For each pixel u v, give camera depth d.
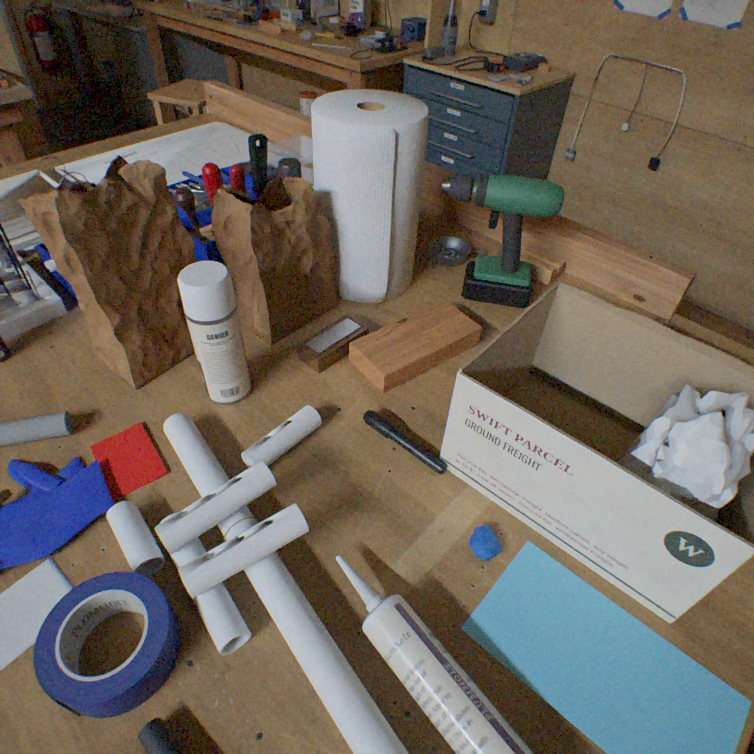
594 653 0.515
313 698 0.477
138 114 3.788
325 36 2.496
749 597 0.562
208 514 0.541
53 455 0.658
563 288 0.690
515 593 0.557
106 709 0.439
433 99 2.268
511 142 2.134
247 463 0.658
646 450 0.531
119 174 0.645
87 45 4.238
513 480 0.592
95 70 4.382
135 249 0.655
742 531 0.484
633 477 0.473
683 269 0.887
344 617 0.532
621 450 0.702
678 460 0.508
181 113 3.610
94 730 0.447
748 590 0.568
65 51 4.144
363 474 0.661
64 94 4.302
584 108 2.263
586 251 0.970
